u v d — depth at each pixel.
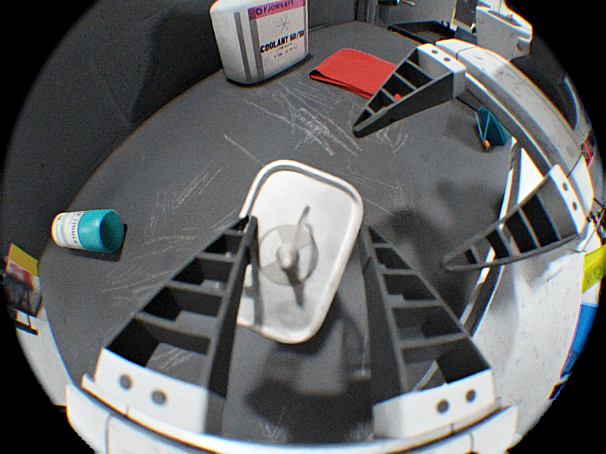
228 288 0.064
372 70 0.384
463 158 0.297
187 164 0.300
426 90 0.095
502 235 0.065
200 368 0.194
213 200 0.273
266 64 0.348
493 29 0.074
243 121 0.330
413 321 0.072
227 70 0.357
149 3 0.177
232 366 0.197
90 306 0.214
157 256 0.245
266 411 0.176
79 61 0.151
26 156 0.142
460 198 0.267
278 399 0.183
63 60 0.113
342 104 0.341
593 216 0.167
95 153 0.312
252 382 0.190
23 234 0.187
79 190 0.300
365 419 0.169
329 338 0.208
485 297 0.291
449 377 0.058
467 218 0.255
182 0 0.223
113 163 0.317
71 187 0.293
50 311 0.198
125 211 0.273
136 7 0.163
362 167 0.287
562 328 0.203
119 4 0.125
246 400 0.181
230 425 0.167
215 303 0.066
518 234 0.067
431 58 0.095
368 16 0.592
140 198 0.281
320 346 0.205
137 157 0.316
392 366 0.051
